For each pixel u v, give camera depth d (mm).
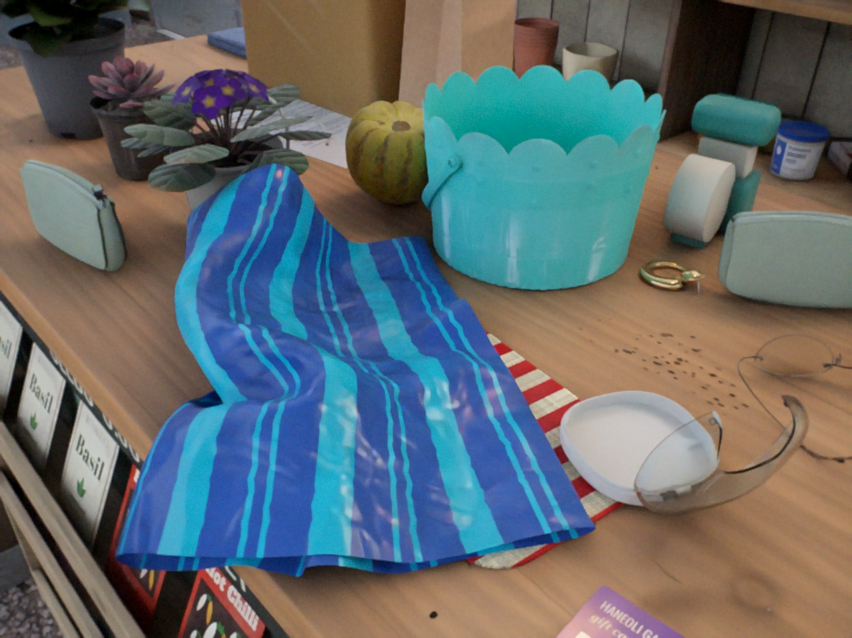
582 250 595
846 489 438
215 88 587
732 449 464
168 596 642
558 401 496
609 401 486
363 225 702
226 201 560
